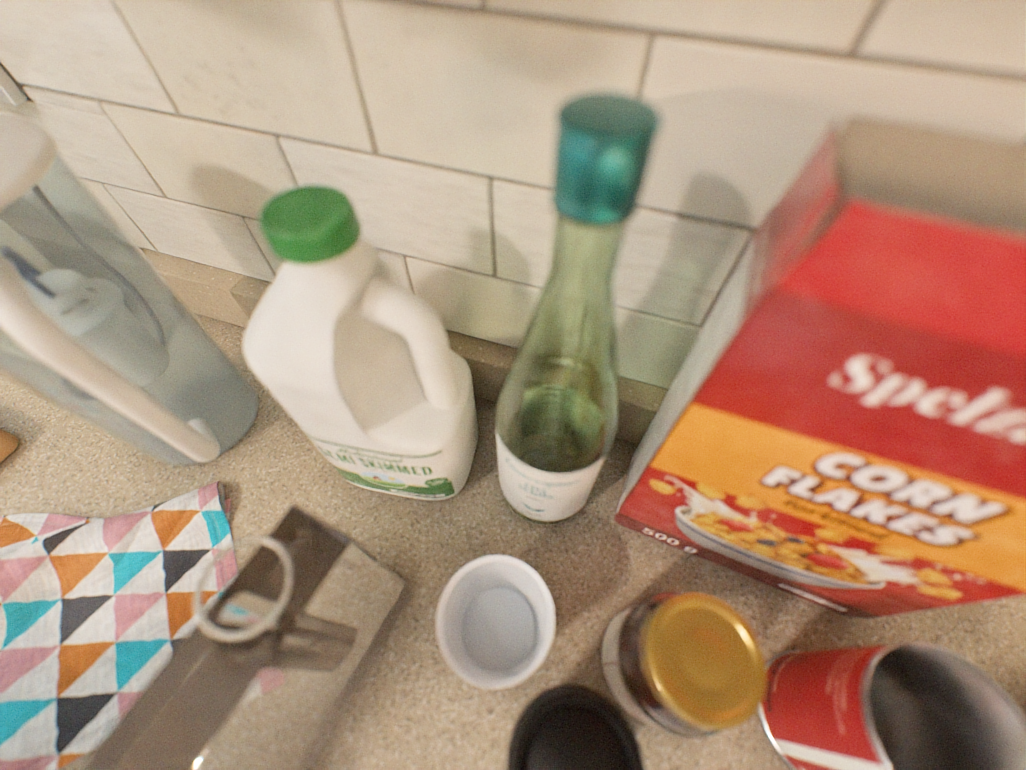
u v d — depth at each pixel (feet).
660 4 0.562
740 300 0.565
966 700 0.737
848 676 0.735
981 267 0.378
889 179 0.514
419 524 1.180
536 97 0.700
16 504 1.207
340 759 0.909
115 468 1.267
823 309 0.457
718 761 0.909
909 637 1.036
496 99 0.722
